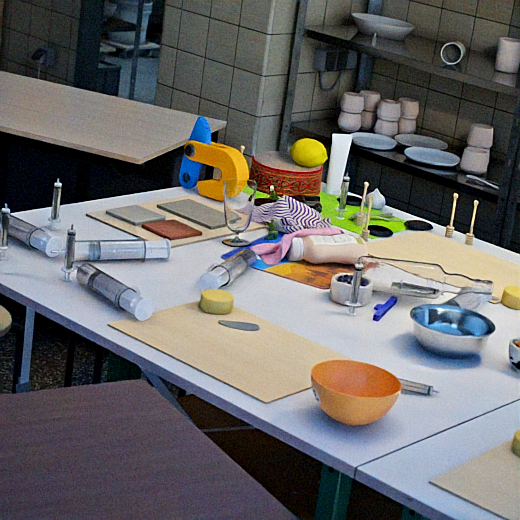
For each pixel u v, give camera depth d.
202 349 2.584
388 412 2.441
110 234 3.153
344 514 2.376
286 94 5.292
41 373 4.302
